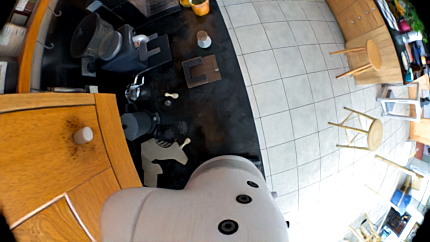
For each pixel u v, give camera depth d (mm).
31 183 55
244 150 651
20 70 75
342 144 1452
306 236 1636
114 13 427
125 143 272
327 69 1383
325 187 1530
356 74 1198
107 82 619
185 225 53
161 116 668
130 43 426
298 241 1657
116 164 229
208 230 50
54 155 106
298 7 1317
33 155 71
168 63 639
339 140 1453
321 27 1317
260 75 1476
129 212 61
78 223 105
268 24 1397
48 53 244
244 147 649
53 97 116
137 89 658
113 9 398
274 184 1584
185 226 53
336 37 1304
